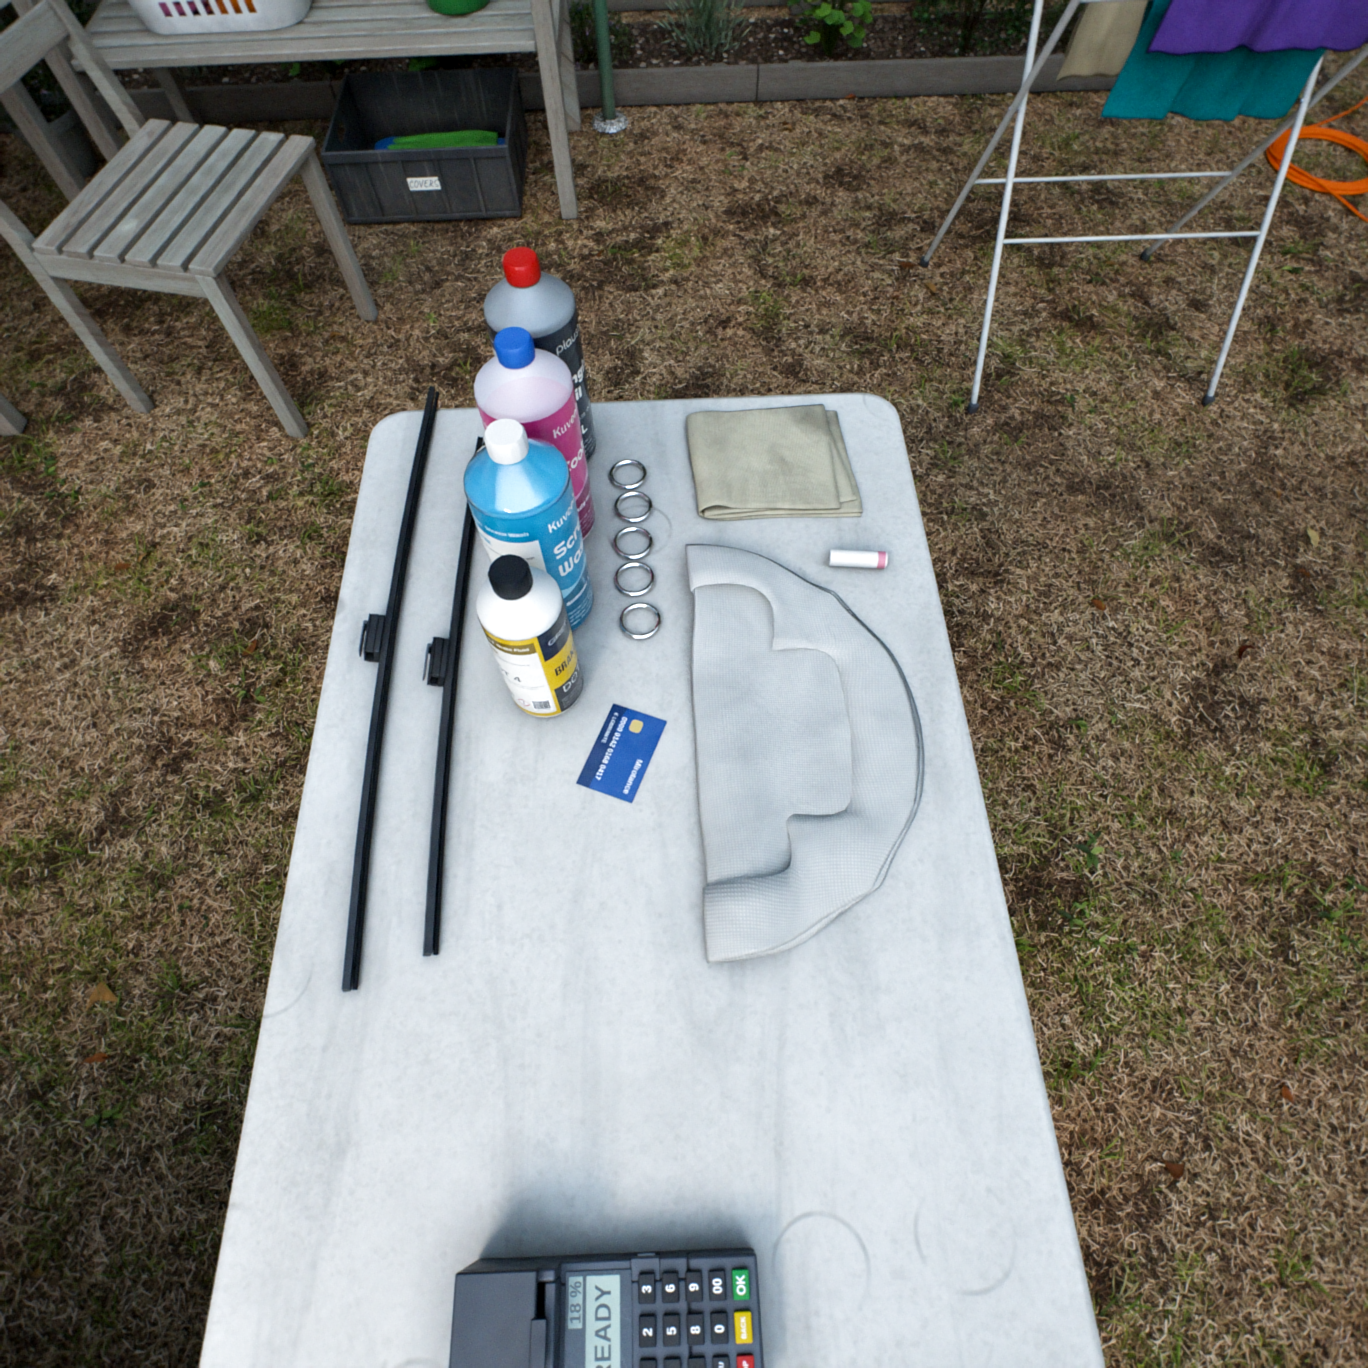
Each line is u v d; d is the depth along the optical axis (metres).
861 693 0.756
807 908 0.660
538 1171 0.588
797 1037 0.628
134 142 1.739
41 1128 1.269
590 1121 0.603
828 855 0.679
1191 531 1.775
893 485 0.878
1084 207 2.309
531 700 0.720
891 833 0.693
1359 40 1.323
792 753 0.729
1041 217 2.291
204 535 1.804
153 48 1.942
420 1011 0.640
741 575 0.793
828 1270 0.559
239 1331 0.547
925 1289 0.553
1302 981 1.344
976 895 0.676
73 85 1.955
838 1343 0.540
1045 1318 0.545
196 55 1.924
